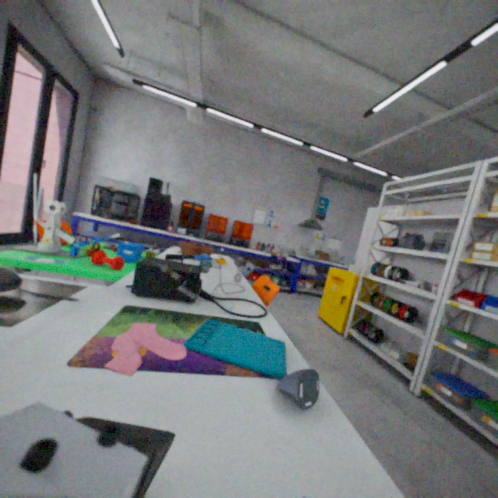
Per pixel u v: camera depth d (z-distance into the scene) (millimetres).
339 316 2995
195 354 560
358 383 1889
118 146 4276
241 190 4926
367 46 2310
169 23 2582
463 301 1738
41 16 2762
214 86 3549
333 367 2059
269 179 5039
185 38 2254
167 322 694
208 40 2693
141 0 2378
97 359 463
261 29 2243
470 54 2153
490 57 2138
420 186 2253
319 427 421
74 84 3571
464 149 3689
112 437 63
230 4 2150
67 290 802
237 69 3063
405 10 1913
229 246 4221
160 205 4415
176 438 337
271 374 533
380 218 2684
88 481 51
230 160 4789
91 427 71
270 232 5207
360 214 5703
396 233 2839
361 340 2590
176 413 380
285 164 5080
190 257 996
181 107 4439
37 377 388
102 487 51
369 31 2156
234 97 3718
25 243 3250
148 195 3966
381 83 2621
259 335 709
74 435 61
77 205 4246
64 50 3228
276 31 2278
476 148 3258
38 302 673
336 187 5449
